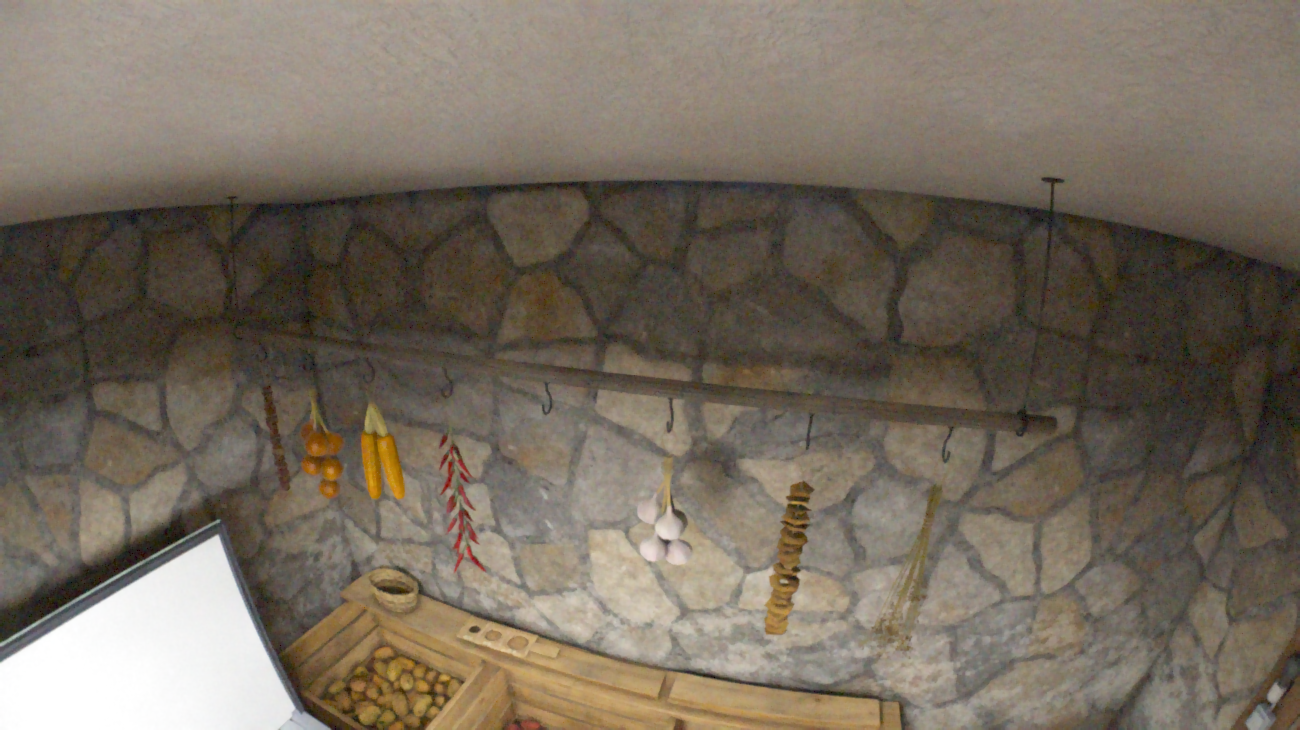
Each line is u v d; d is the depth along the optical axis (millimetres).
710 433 1276
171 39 174
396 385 1555
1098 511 1008
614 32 278
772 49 293
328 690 1461
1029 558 1091
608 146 708
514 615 1634
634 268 1242
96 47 137
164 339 1067
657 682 1384
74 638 429
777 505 1268
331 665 1531
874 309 1097
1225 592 757
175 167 531
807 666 1345
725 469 1288
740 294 1184
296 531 1579
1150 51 154
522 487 1483
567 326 1324
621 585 1461
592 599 1511
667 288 1226
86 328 808
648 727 1478
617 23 263
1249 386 782
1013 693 1165
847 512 1217
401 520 1694
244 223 1306
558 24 263
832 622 1292
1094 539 1023
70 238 724
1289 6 51
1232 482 834
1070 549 1047
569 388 1363
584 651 1529
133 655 562
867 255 1078
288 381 1551
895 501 1171
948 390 1082
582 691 1365
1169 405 895
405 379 1538
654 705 1313
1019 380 1024
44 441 665
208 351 1225
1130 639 1012
